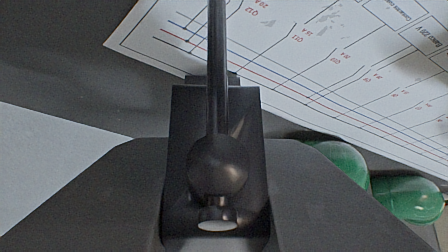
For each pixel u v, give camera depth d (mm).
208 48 90
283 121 193
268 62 144
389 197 258
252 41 132
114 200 77
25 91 160
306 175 87
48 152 182
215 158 71
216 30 91
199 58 140
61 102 170
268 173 87
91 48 135
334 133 207
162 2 114
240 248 85
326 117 187
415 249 68
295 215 74
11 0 113
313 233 70
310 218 73
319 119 189
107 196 78
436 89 166
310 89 163
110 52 137
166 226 75
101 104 172
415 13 122
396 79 156
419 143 223
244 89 92
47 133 184
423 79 157
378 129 204
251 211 77
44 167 178
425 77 155
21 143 175
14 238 67
